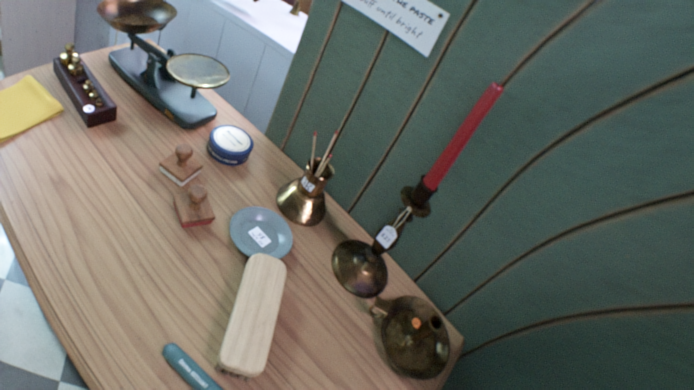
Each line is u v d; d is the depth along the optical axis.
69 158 0.624
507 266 0.445
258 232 0.594
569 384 0.437
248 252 0.554
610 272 0.366
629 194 0.335
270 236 0.593
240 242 0.570
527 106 0.361
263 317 0.459
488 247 0.457
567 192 0.362
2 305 1.188
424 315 0.543
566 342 0.418
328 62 0.583
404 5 0.432
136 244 0.544
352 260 0.575
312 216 0.621
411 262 0.587
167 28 1.134
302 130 0.685
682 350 0.366
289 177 0.697
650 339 0.373
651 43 0.302
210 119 0.734
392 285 0.579
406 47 0.462
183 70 0.668
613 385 0.410
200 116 0.720
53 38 1.748
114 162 0.638
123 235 0.549
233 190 0.648
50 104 0.685
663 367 0.379
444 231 0.516
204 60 0.706
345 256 0.582
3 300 1.202
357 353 0.488
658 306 0.363
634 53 0.307
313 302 0.535
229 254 0.564
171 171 0.622
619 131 0.324
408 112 0.504
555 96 0.341
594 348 0.403
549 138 0.356
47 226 0.531
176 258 0.542
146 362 0.435
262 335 0.443
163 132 0.710
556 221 0.378
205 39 1.023
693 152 0.310
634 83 0.311
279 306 0.475
